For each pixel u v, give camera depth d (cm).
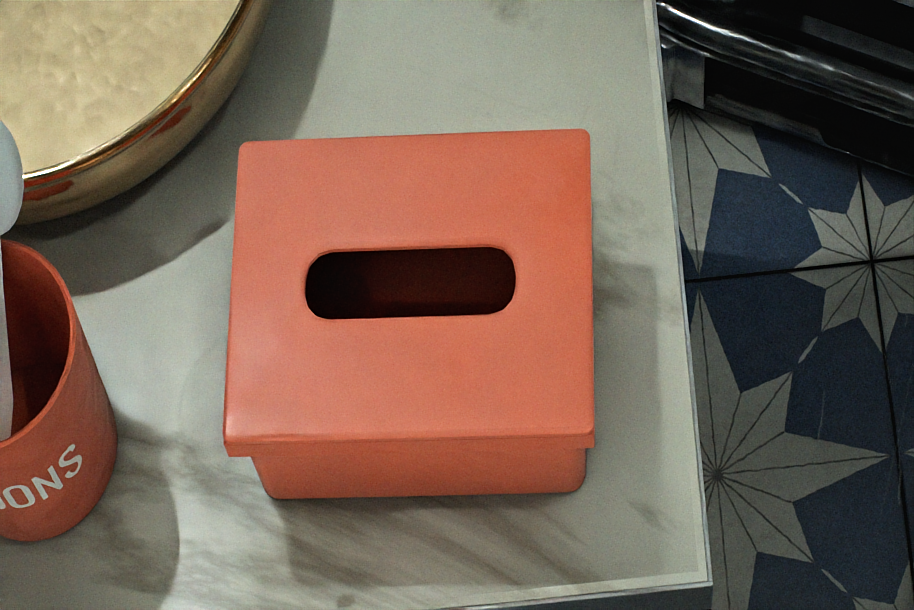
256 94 101.0
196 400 95.0
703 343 175.6
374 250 89.6
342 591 90.9
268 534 92.3
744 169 181.5
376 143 91.2
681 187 181.4
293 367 87.4
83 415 88.3
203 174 99.6
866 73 170.1
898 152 179.6
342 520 92.2
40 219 96.8
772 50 171.8
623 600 90.3
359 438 86.1
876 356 173.7
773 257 178.1
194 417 94.7
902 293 175.7
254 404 86.9
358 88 100.6
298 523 92.3
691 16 173.6
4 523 91.1
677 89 181.1
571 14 101.2
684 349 93.9
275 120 100.3
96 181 95.2
